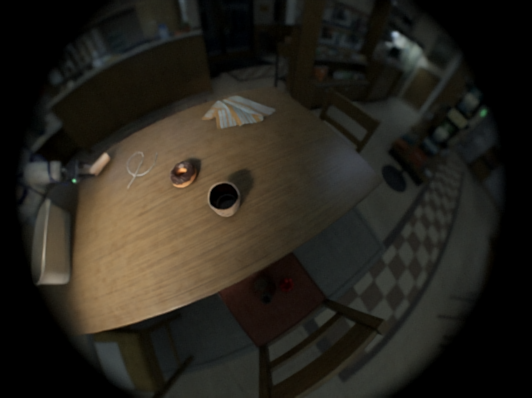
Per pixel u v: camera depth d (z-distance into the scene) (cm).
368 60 170.1
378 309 81.4
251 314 50.5
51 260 21.9
